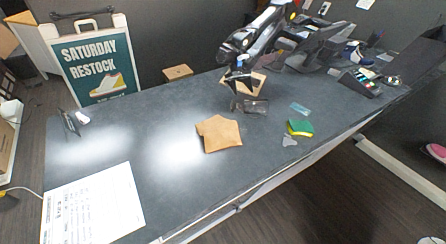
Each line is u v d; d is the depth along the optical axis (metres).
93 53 1.621
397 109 1.594
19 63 2.499
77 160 0.640
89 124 0.759
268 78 1.009
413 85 1.185
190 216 0.517
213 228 1.354
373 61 1.289
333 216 1.418
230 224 1.374
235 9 2.133
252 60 0.859
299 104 0.856
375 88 0.891
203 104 0.853
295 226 1.368
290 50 0.945
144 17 1.719
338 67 1.091
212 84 0.965
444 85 1.331
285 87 0.952
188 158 0.649
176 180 0.591
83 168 0.618
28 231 1.331
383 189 1.572
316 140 0.710
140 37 1.836
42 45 2.154
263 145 0.691
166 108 0.831
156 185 0.579
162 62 2.173
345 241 1.304
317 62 1.139
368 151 1.806
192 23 1.998
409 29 1.398
